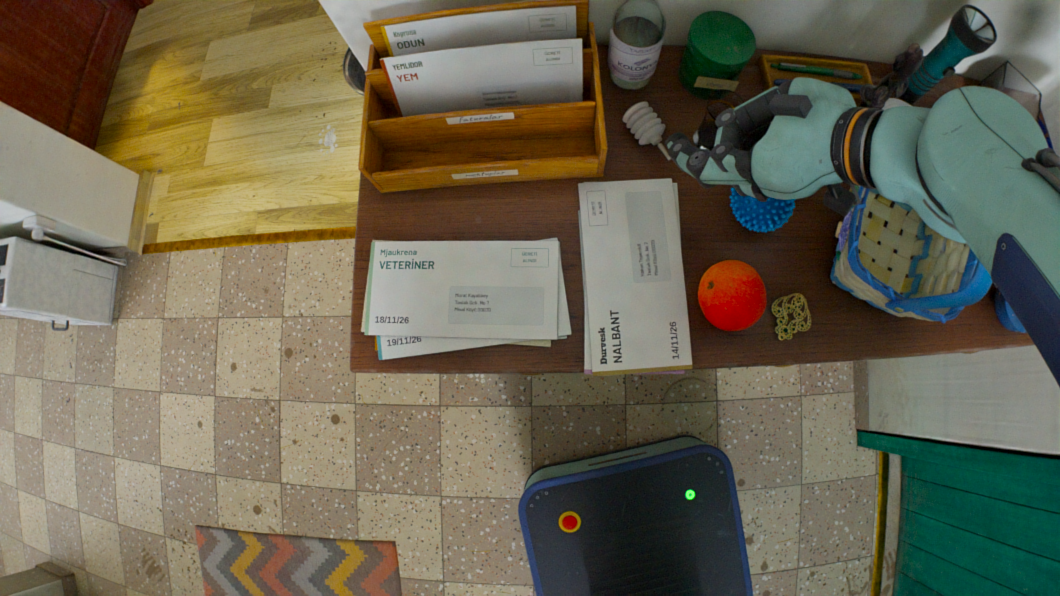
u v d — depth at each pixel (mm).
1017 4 388
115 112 1629
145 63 1656
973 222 212
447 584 1258
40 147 1037
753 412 1271
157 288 1472
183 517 1340
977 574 803
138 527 1344
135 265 1496
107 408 1421
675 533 997
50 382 1461
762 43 583
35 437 1433
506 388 1333
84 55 1461
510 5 490
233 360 1407
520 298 546
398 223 581
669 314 533
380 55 560
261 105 1548
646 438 1284
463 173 545
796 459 1239
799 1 492
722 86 535
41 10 1180
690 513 1001
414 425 1336
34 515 1382
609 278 545
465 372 549
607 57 597
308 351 1392
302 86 1544
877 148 277
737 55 494
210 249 1475
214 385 1400
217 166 1524
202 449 1371
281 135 1519
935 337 508
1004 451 675
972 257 409
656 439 1281
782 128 344
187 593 1297
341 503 1315
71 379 1453
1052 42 425
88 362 1456
